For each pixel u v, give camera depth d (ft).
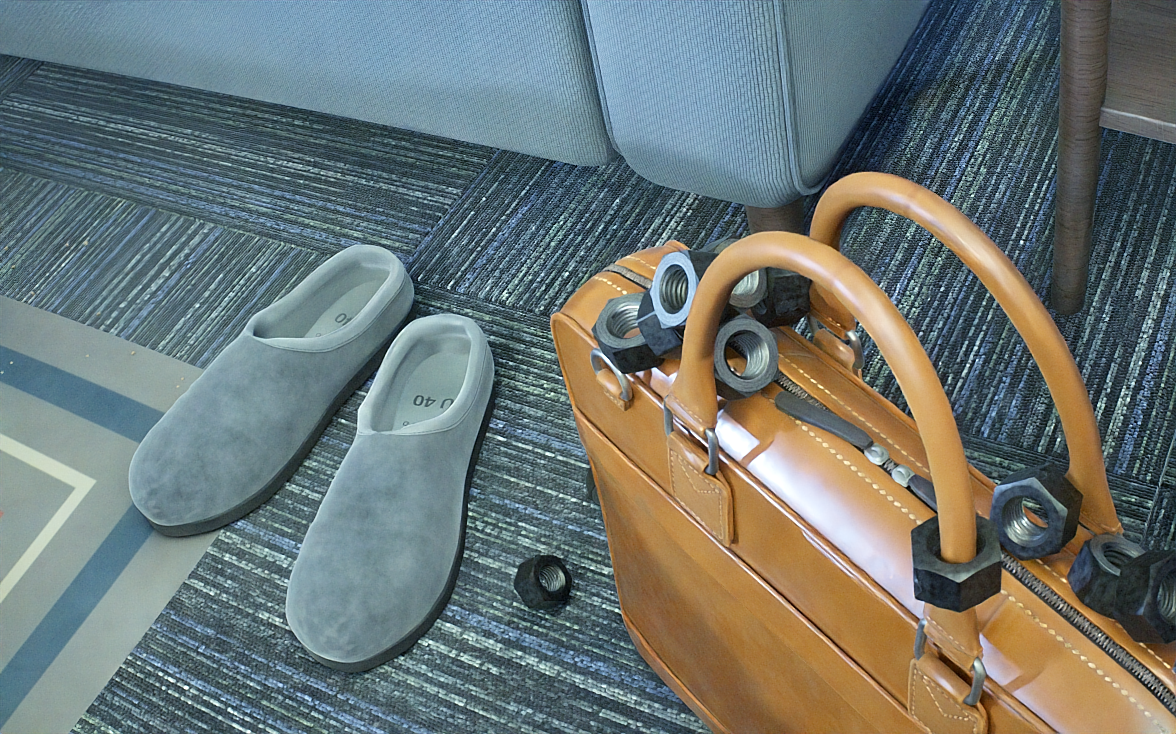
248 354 3.326
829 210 1.813
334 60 3.405
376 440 3.077
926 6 3.275
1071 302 3.311
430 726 2.872
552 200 3.932
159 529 3.297
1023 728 1.676
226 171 4.289
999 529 1.746
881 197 1.674
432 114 3.374
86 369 3.776
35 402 3.722
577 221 3.856
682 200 3.845
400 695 2.934
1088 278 3.414
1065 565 1.755
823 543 1.902
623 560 2.663
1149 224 3.505
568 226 3.848
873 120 3.951
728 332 1.960
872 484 1.881
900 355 1.519
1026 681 1.675
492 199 3.977
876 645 1.905
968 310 3.409
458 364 3.501
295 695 2.971
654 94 2.888
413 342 3.429
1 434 3.659
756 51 2.702
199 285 3.942
